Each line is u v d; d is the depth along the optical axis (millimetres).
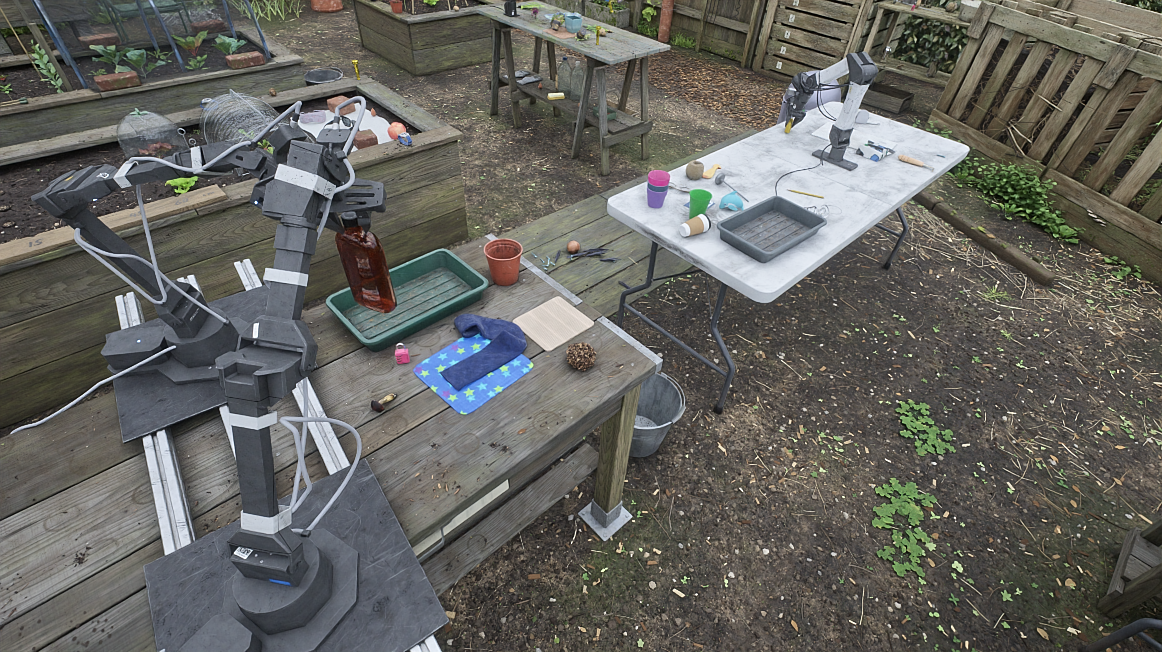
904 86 5655
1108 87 3266
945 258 3313
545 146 4143
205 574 925
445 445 1195
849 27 4929
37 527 1015
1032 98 3708
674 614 1723
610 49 3447
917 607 1780
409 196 2780
